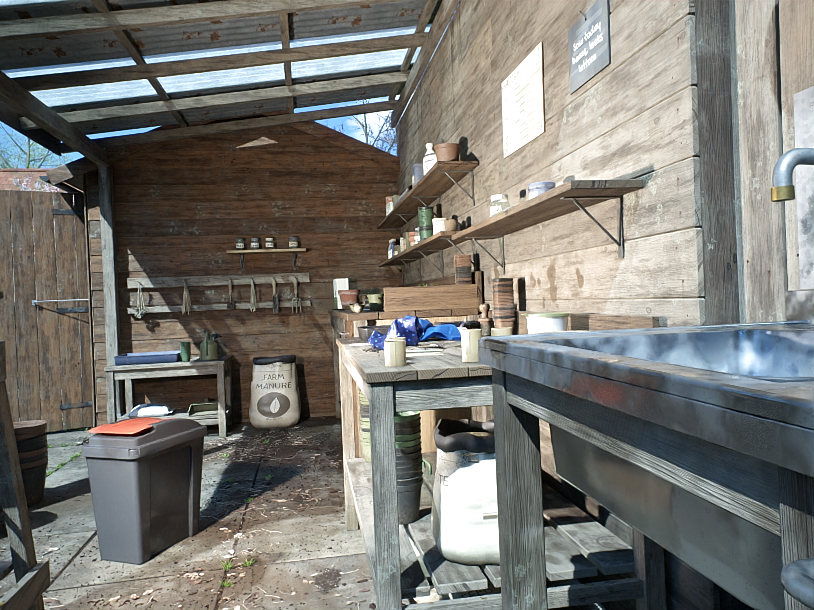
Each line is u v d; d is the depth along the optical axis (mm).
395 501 1333
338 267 5171
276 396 4720
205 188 4998
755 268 1266
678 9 1336
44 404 4881
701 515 573
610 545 1583
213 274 5005
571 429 744
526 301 2312
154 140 4744
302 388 5117
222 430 4487
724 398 431
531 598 990
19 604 1466
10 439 1498
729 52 1323
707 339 1010
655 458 566
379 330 2291
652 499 655
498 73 2524
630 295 1573
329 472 3442
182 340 4965
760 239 1249
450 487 1507
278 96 4274
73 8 2936
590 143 1756
